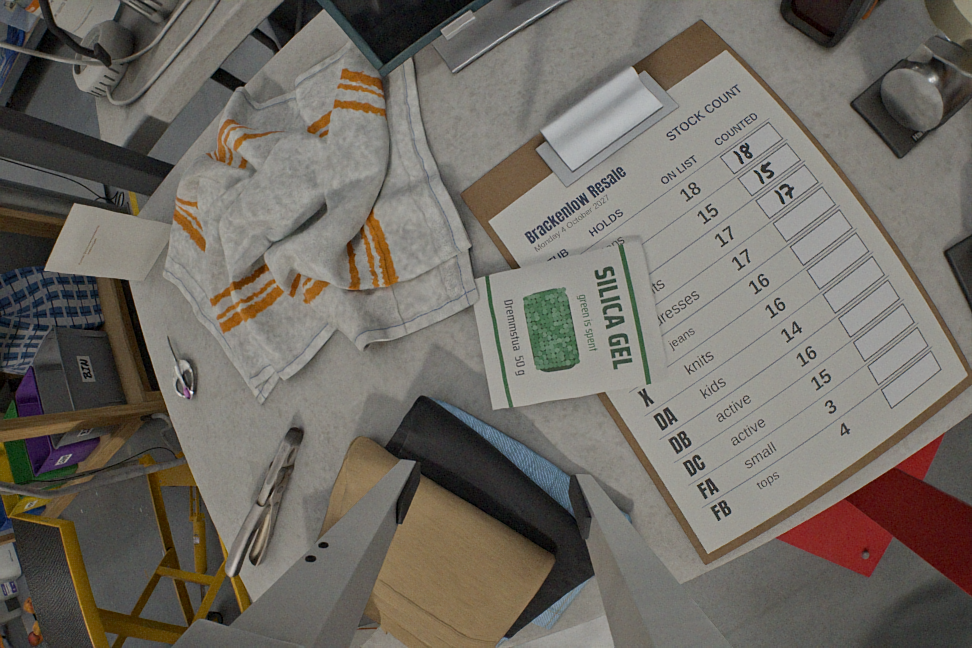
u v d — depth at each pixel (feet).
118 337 4.542
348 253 1.068
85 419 3.598
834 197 0.749
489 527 0.894
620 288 0.872
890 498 1.803
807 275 0.771
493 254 1.003
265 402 1.225
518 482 0.892
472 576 0.896
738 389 0.817
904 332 0.700
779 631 2.727
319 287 1.076
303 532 1.182
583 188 0.924
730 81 0.815
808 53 0.765
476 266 1.016
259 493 1.136
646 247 0.881
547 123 0.911
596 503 0.424
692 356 0.849
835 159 0.757
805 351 0.772
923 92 0.575
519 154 0.975
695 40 0.841
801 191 0.773
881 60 0.708
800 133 0.769
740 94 0.809
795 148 0.774
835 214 0.749
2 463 5.112
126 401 4.456
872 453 0.721
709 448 0.833
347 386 1.127
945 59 0.517
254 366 1.197
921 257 0.696
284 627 0.207
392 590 0.989
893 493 1.796
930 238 0.688
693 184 0.848
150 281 1.442
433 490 0.935
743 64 0.808
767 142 0.794
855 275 0.737
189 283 1.339
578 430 0.937
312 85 1.136
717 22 0.831
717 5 0.829
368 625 1.101
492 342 0.964
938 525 1.404
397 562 0.960
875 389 0.720
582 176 0.924
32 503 4.985
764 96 0.792
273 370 1.187
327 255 0.969
